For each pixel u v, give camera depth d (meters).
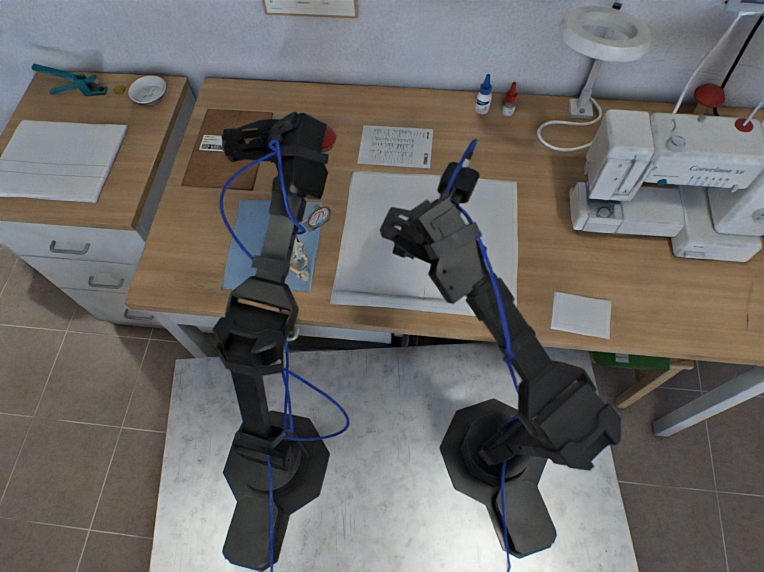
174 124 1.427
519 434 0.901
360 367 1.174
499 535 1.007
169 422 1.134
